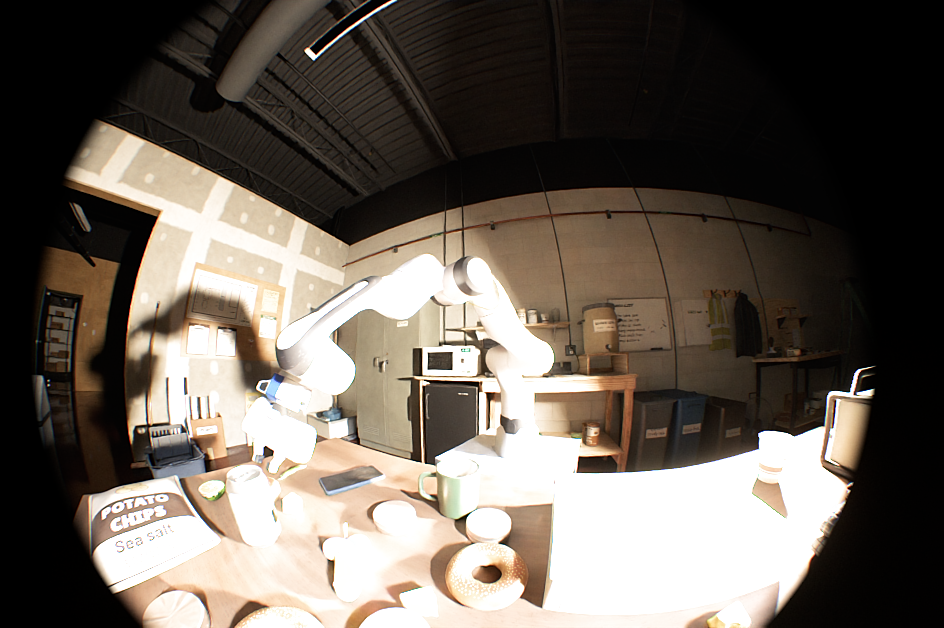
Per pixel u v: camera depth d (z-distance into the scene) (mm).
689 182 1270
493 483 415
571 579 107
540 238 2059
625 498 203
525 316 1923
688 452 908
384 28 619
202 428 1034
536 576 158
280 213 1989
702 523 95
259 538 145
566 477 304
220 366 1425
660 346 1485
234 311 1580
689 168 1238
